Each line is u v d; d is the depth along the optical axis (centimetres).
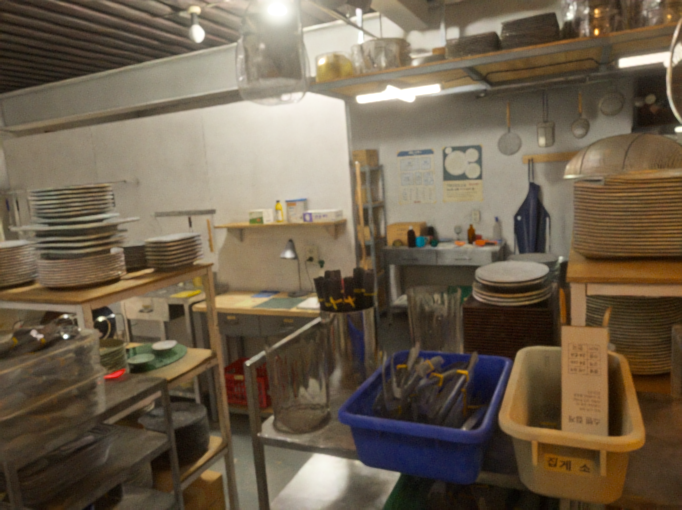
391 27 372.7
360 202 342.5
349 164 339.3
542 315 142.6
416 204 586.2
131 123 408.5
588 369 73.0
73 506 118.3
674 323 135.0
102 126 421.7
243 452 322.9
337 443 86.2
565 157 513.4
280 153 357.8
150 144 404.1
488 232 558.4
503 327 146.4
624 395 73.0
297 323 323.3
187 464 208.8
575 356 73.9
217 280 399.3
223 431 223.2
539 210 527.6
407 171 584.0
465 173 557.9
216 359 217.0
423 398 80.7
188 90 455.0
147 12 338.4
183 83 455.9
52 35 363.4
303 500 97.8
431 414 78.7
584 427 72.4
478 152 548.7
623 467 63.6
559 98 508.5
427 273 594.5
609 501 64.8
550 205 528.2
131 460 135.6
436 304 545.6
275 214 353.9
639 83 542.8
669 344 135.1
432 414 78.9
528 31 228.4
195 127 383.7
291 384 363.4
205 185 388.9
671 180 115.8
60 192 169.1
